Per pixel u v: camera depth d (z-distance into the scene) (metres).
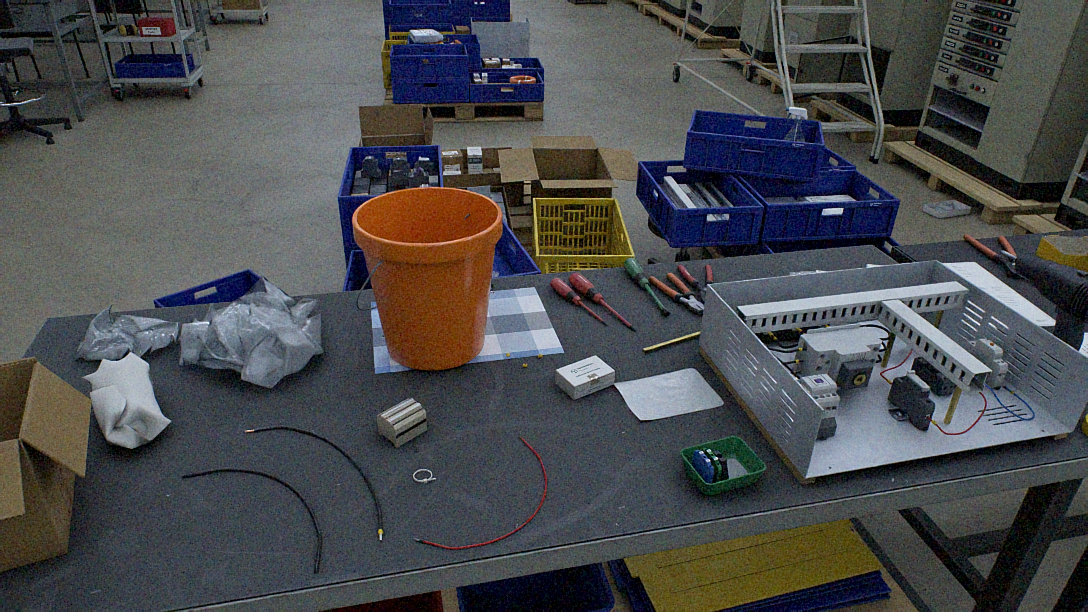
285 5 10.315
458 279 1.275
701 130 3.491
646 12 10.258
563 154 3.814
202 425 1.234
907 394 1.252
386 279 1.276
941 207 4.369
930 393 1.325
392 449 1.194
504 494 1.113
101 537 1.024
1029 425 1.252
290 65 7.196
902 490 1.143
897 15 5.132
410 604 1.562
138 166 4.701
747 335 1.259
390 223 1.416
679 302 1.628
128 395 1.192
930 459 1.202
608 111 6.048
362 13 9.889
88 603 0.933
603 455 1.193
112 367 1.212
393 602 1.549
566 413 1.284
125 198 4.248
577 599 1.599
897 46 5.213
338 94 6.312
